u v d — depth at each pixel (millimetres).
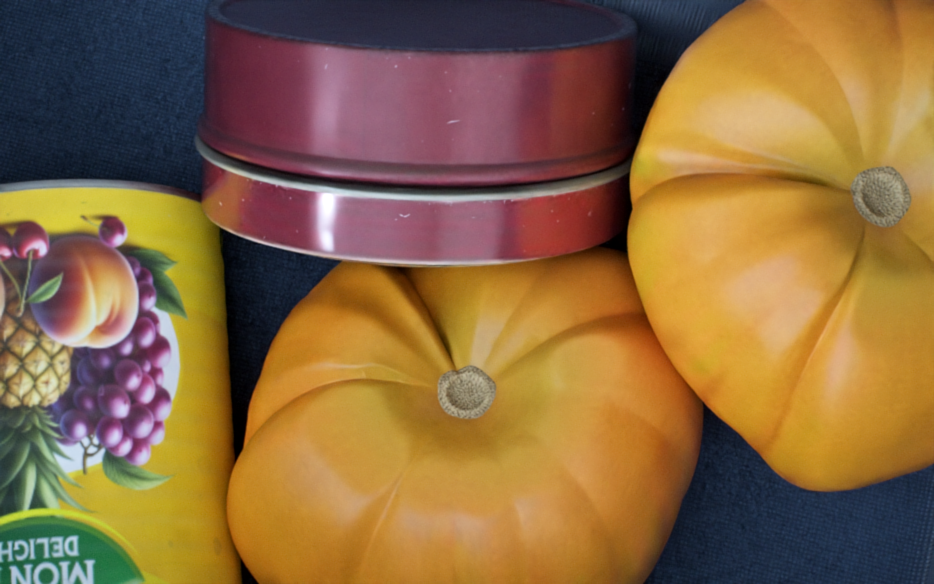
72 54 594
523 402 501
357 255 490
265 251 583
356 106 482
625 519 499
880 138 479
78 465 497
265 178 494
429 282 527
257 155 495
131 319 509
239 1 537
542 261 521
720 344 473
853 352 463
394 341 503
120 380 504
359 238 489
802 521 570
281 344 514
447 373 511
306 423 496
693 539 569
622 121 513
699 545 568
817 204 469
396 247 488
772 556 568
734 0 539
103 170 588
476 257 491
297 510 496
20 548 493
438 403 508
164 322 514
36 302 504
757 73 479
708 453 573
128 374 505
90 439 499
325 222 490
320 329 506
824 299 461
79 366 502
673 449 509
